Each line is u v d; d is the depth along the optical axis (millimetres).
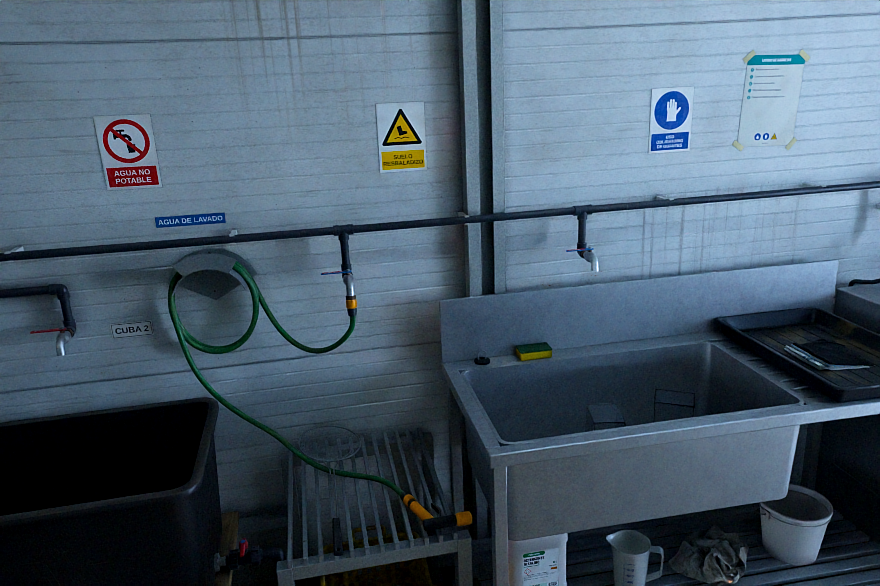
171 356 2250
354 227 2151
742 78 2366
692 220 2483
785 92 2410
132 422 2196
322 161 2168
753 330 2507
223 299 2231
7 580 1741
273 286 2250
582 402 2399
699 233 2504
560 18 2189
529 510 1913
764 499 2069
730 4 2286
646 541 2486
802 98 2430
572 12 2191
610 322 2431
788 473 2057
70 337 2075
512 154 2282
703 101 2362
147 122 2038
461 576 1951
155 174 2082
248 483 2432
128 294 2168
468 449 2304
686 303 2469
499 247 2302
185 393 2295
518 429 2376
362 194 2222
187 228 2146
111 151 2041
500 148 2207
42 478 2184
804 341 2396
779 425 1936
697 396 2484
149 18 1966
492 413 2341
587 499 1940
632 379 2415
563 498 1923
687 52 2302
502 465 1797
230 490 2426
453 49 2151
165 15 1971
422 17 2106
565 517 1945
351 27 2075
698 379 2467
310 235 2131
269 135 2116
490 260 2368
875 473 2536
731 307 2510
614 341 2456
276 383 2347
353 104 2138
